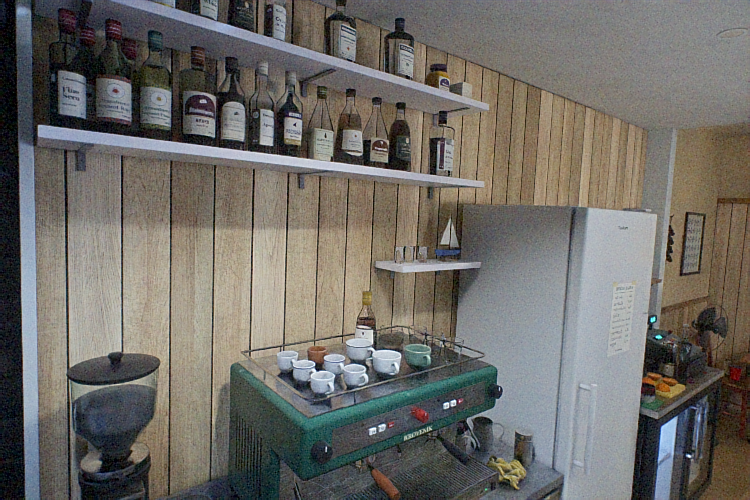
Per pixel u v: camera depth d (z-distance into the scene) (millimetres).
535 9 1478
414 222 1867
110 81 993
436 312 2001
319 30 1511
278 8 1248
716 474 3287
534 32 1659
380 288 1782
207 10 1127
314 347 1372
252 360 1278
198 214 1314
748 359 3733
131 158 1193
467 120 2019
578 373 1626
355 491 1292
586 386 1618
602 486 1848
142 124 1054
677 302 3975
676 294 3940
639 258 1880
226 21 1317
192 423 1357
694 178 3968
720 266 4434
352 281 1691
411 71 1556
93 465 1016
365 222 1705
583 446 1704
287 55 1241
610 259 1708
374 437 1114
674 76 2076
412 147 1823
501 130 2181
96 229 1157
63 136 921
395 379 1180
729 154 4364
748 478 3252
